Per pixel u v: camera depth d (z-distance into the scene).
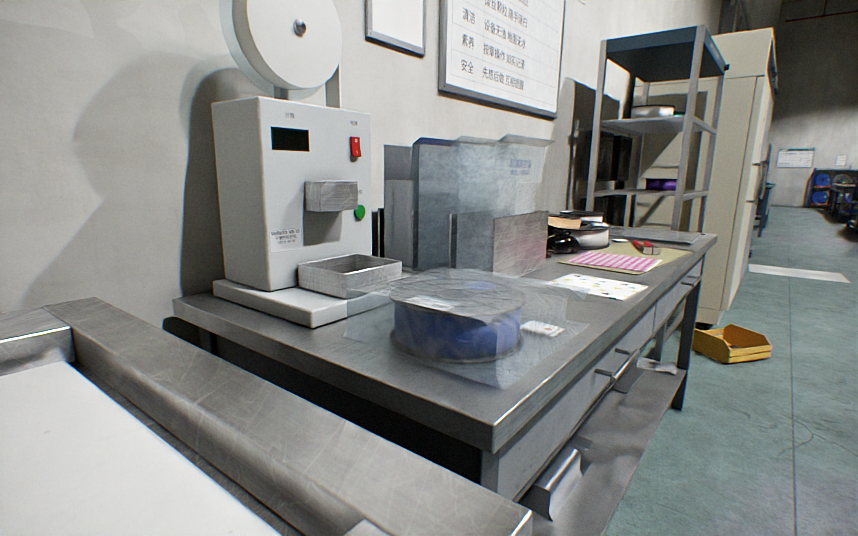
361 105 1.218
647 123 2.323
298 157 0.815
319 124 0.841
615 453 1.413
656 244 1.630
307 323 0.720
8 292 0.704
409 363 0.597
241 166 0.797
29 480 0.351
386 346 0.653
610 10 2.595
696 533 1.364
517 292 0.691
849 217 9.705
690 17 4.294
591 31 2.415
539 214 1.136
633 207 3.010
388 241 1.172
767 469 1.666
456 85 1.516
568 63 2.240
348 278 0.769
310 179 0.843
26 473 0.358
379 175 1.309
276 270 0.812
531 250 1.129
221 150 0.828
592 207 2.326
